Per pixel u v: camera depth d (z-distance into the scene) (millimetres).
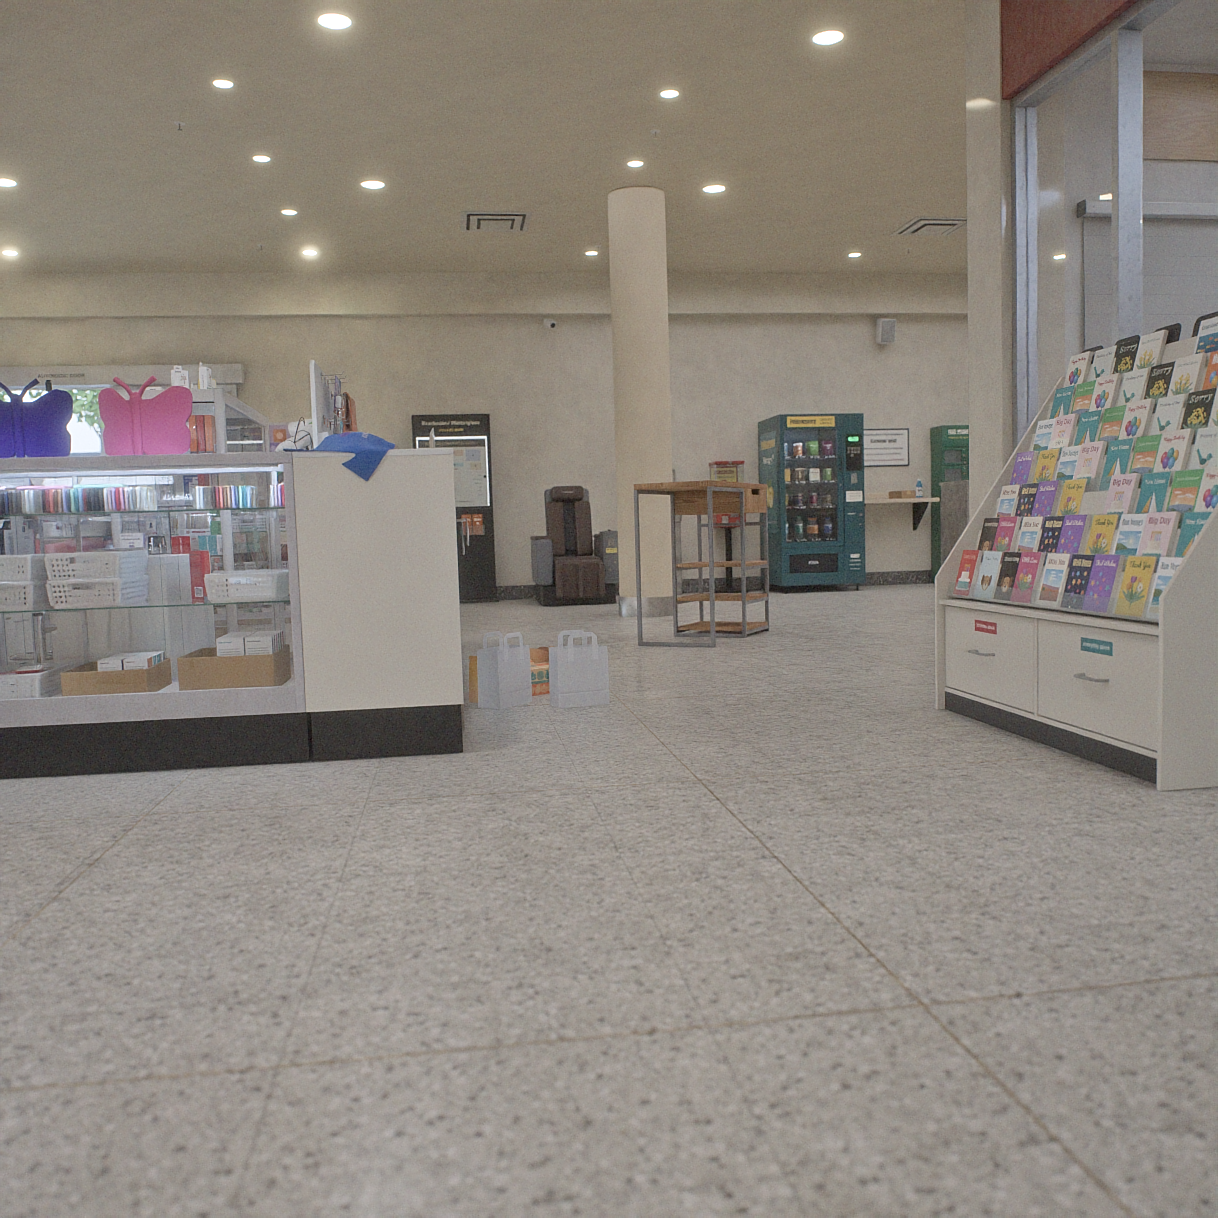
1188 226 5074
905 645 6257
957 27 5917
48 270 10518
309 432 6894
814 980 1710
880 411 12085
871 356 12022
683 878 2230
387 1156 1257
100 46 5812
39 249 9761
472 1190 1187
